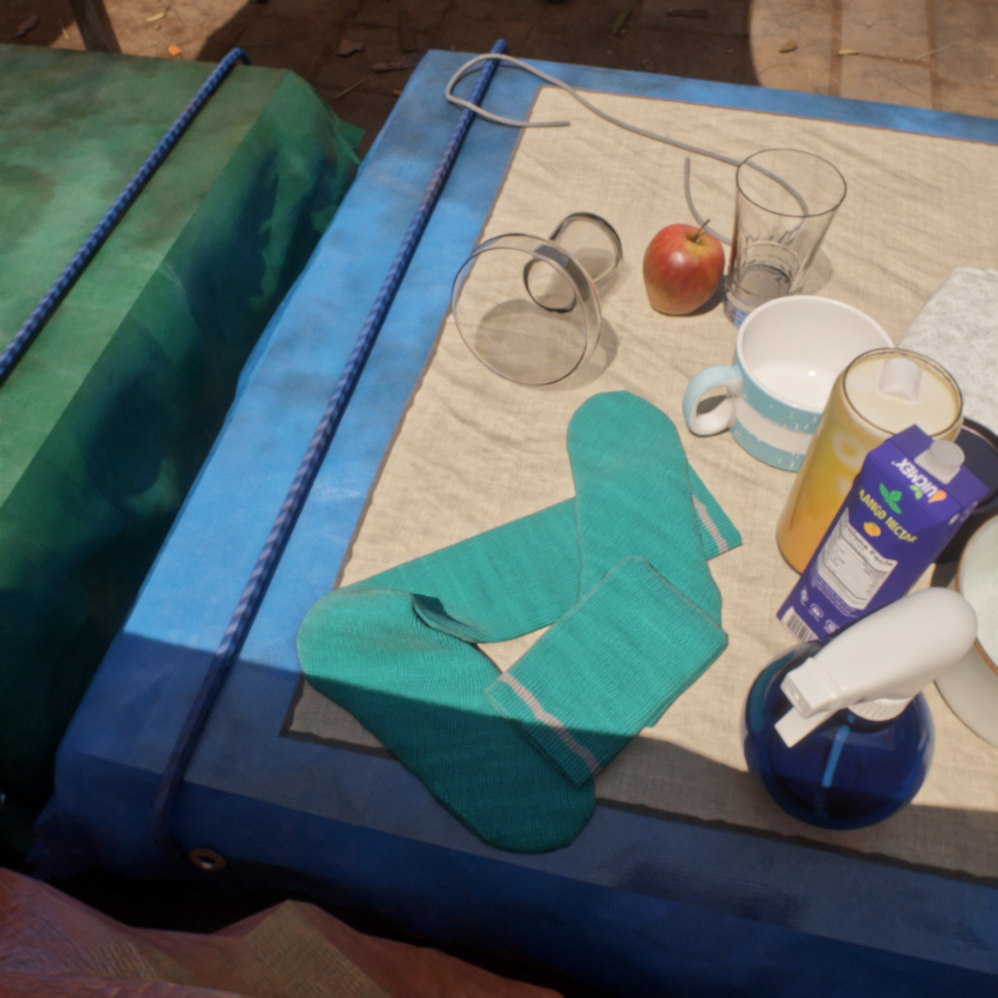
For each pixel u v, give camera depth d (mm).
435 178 780
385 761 509
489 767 496
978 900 459
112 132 921
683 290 657
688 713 519
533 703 507
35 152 906
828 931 453
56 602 696
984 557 524
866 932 452
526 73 889
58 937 142
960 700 493
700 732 513
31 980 112
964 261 725
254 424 647
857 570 457
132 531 778
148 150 901
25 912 143
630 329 689
